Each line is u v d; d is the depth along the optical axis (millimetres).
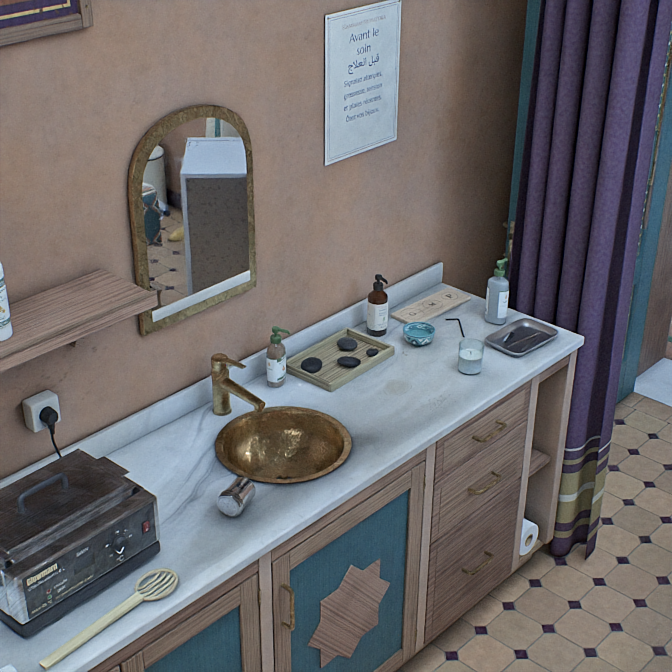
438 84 3306
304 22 2813
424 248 3545
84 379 2677
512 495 3366
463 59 3355
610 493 4130
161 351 2837
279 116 2861
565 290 3372
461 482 3098
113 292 2489
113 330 2692
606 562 3791
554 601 3624
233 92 2716
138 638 2301
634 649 3439
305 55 2855
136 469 2744
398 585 3053
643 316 4545
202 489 2674
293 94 2871
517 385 3127
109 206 2554
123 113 2493
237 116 2724
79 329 2348
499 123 3616
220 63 2654
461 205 3616
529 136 3362
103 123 2462
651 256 4402
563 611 3584
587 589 3674
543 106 3189
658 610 3589
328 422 2928
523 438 3292
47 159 2386
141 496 2377
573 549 3852
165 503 2626
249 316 3039
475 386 3088
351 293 3342
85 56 2368
